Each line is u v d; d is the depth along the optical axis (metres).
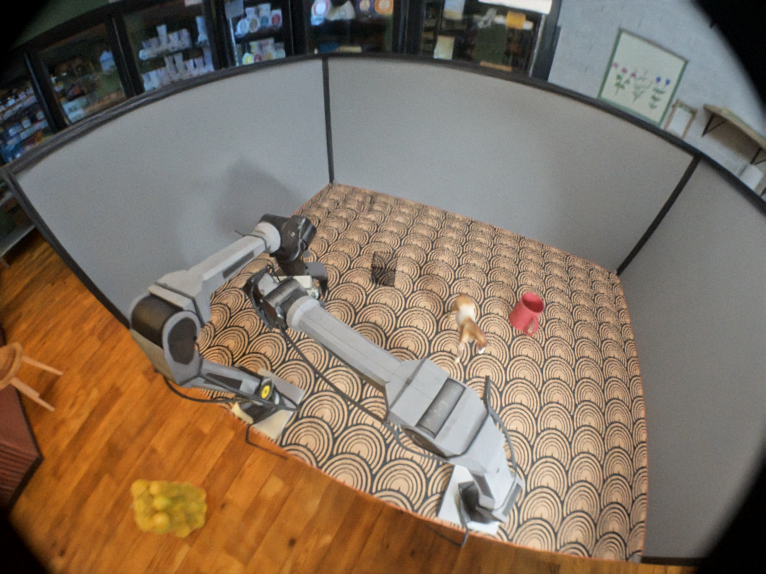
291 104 0.864
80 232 0.395
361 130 1.084
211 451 1.133
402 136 1.031
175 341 0.264
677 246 0.603
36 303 1.652
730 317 0.348
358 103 0.996
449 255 0.995
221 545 0.833
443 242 1.044
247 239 0.415
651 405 0.543
